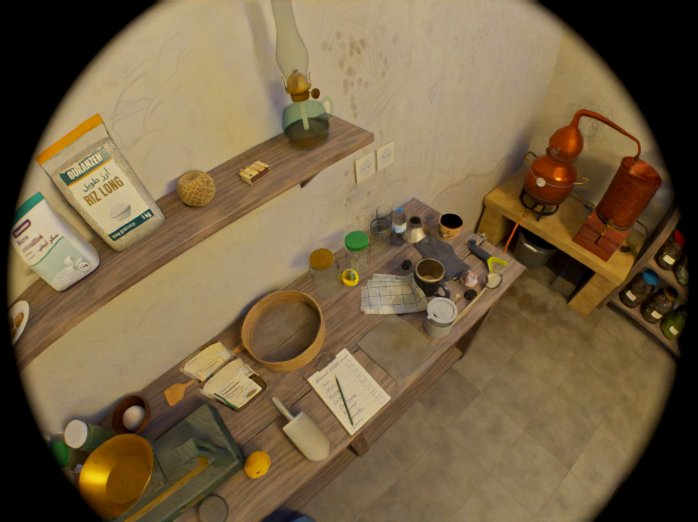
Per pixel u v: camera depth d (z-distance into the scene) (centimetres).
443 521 128.4
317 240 106.5
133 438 65.6
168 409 87.0
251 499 71.4
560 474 132.2
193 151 61.1
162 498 53.7
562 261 205.5
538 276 200.4
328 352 93.1
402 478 141.6
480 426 151.3
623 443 133.7
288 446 78.5
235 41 52.6
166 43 45.2
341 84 74.3
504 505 128.6
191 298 84.8
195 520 68.9
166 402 88.3
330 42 65.0
